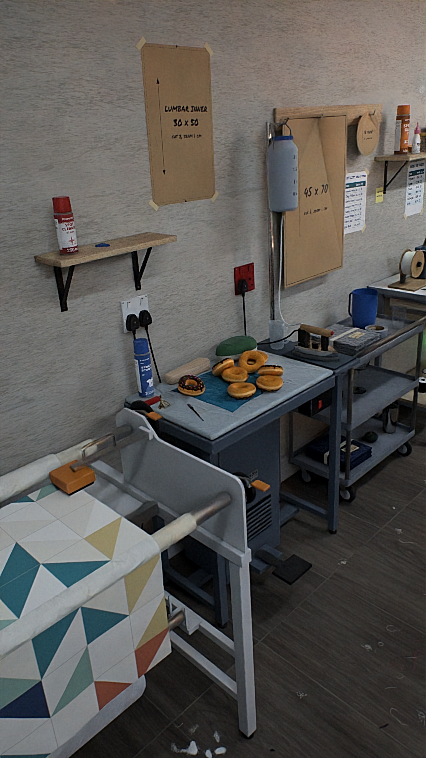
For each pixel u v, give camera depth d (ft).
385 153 10.174
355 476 9.413
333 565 8.305
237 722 6.218
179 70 6.707
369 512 9.360
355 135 9.424
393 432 10.696
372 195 10.206
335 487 8.571
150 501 5.764
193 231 7.464
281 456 10.180
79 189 6.184
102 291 6.704
